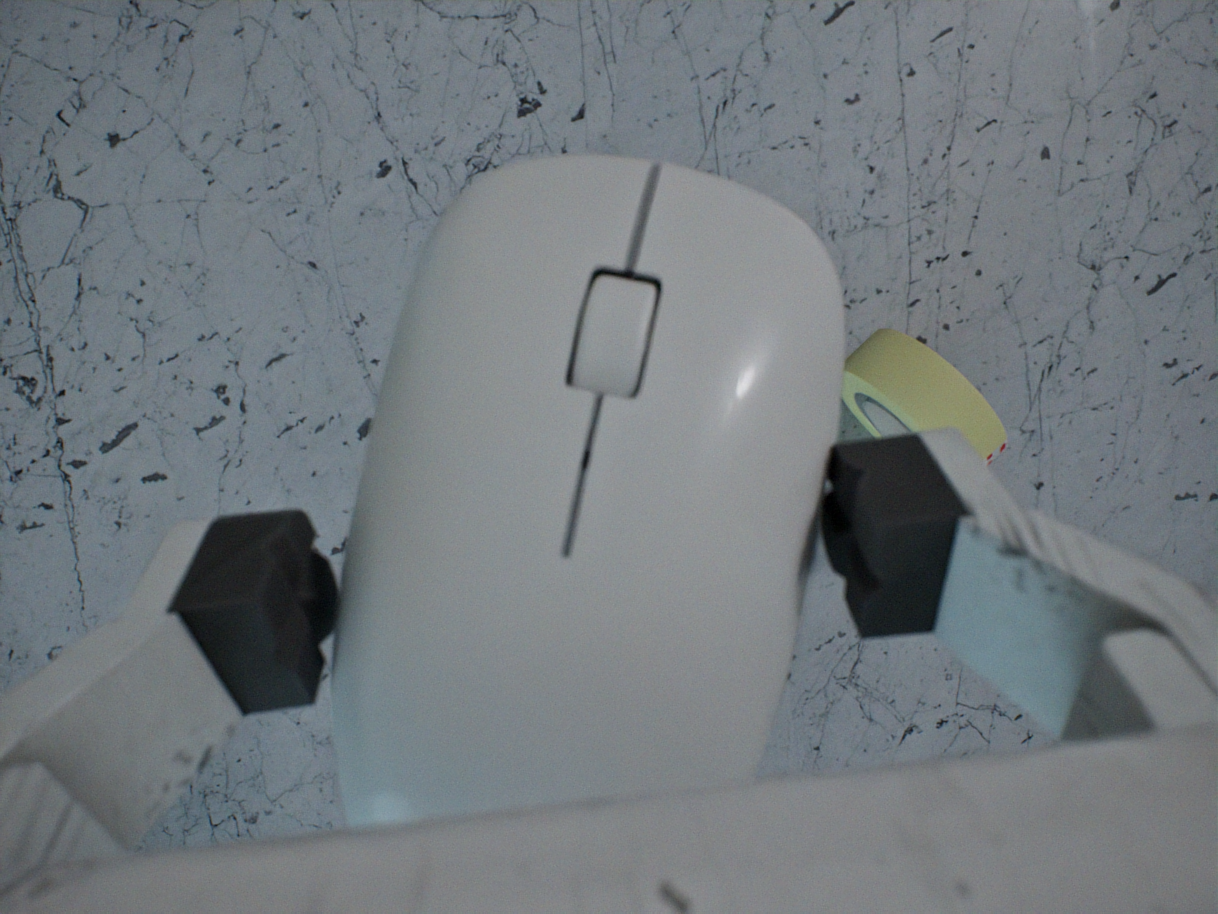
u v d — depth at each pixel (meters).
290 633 0.089
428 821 0.052
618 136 0.271
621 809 0.050
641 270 0.087
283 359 0.277
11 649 0.286
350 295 0.275
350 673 0.086
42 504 0.280
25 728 0.069
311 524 0.097
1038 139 0.274
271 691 0.089
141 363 0.276
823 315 0.090
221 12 0.263
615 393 0.083
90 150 0.267
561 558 0.078
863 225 0.276
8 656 0.286
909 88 0.271
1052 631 0.075
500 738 0.079
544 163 0.097
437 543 0.081
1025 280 0.280
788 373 0.085
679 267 0.087
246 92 0.266
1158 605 0.067
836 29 0.269
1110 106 0.274
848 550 0.095
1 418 0.277
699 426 0.081
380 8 0.264
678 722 0.080
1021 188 0.276
